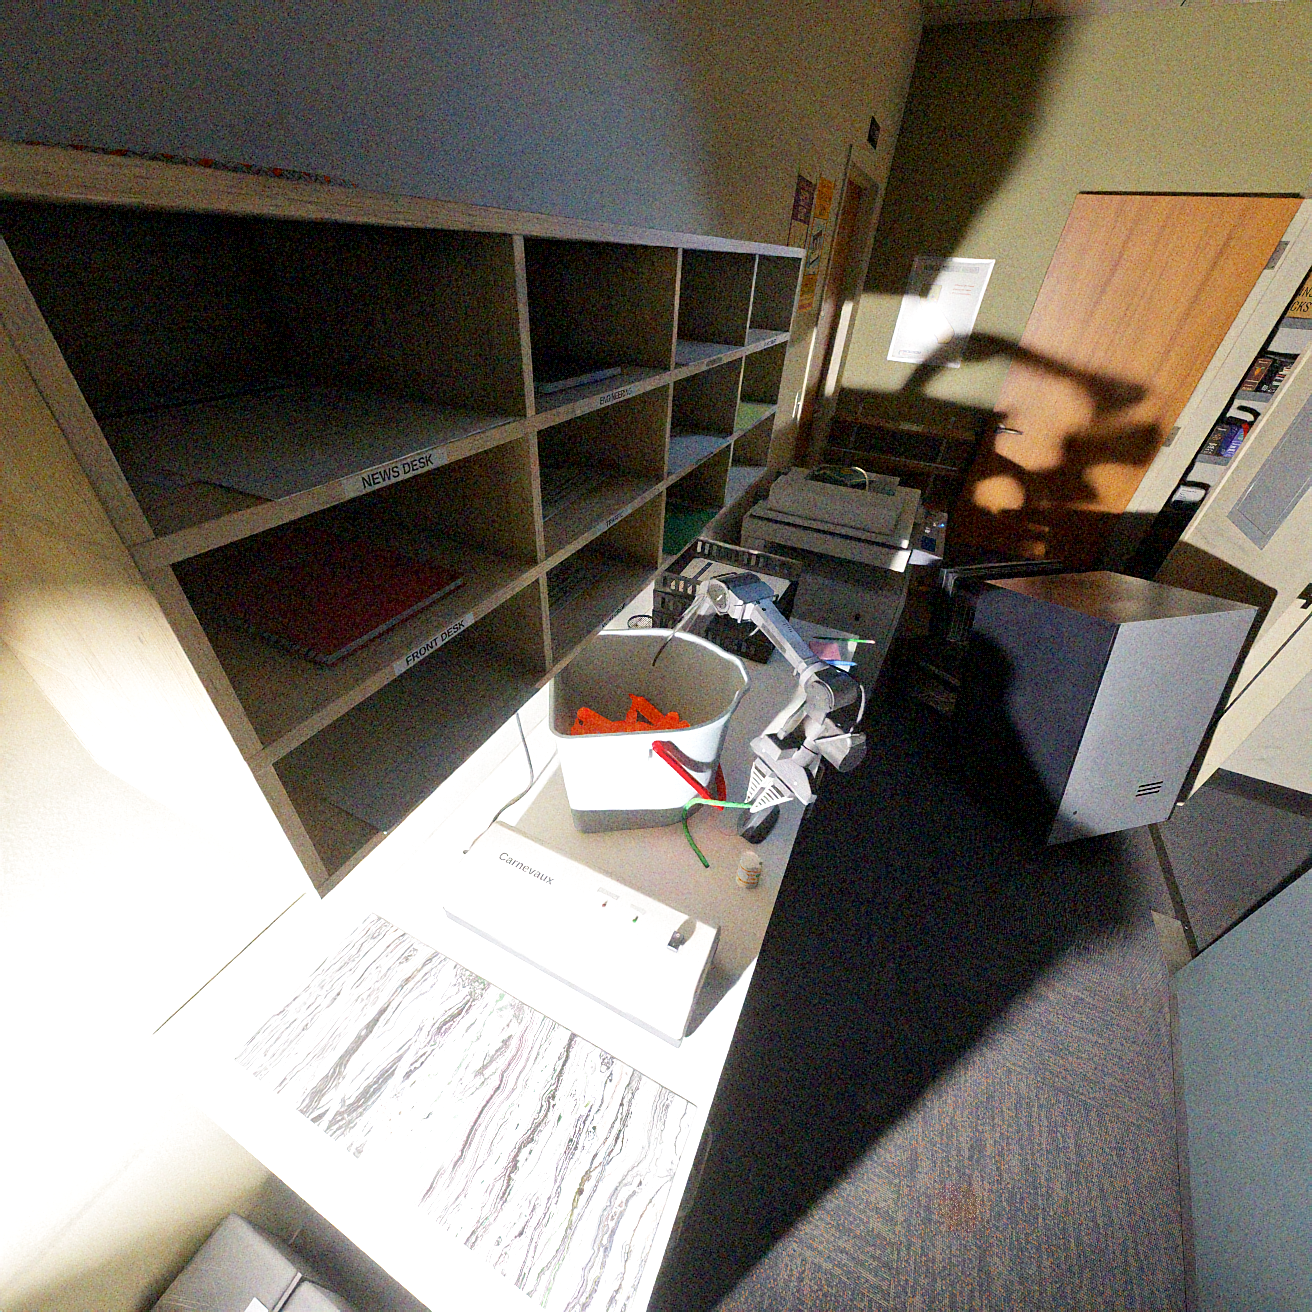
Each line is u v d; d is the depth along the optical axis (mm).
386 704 587
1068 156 2895
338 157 559
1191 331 2904
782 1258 1222
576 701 1168
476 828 1013
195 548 278
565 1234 602
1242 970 1465
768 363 1210
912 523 2012
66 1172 611
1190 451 3189
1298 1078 1176
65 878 528
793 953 1761
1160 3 2486
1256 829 2261
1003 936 1841
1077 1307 1186
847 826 2169
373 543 582
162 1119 701
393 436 404
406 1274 573
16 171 194
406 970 810
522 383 466
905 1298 1184
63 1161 604
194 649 293
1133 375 3089
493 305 441
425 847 976
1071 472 3436
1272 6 2423
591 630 724
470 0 636
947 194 3163
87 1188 638
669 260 644
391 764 522
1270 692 1999
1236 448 3534
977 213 3150
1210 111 2633
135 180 221
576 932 774
